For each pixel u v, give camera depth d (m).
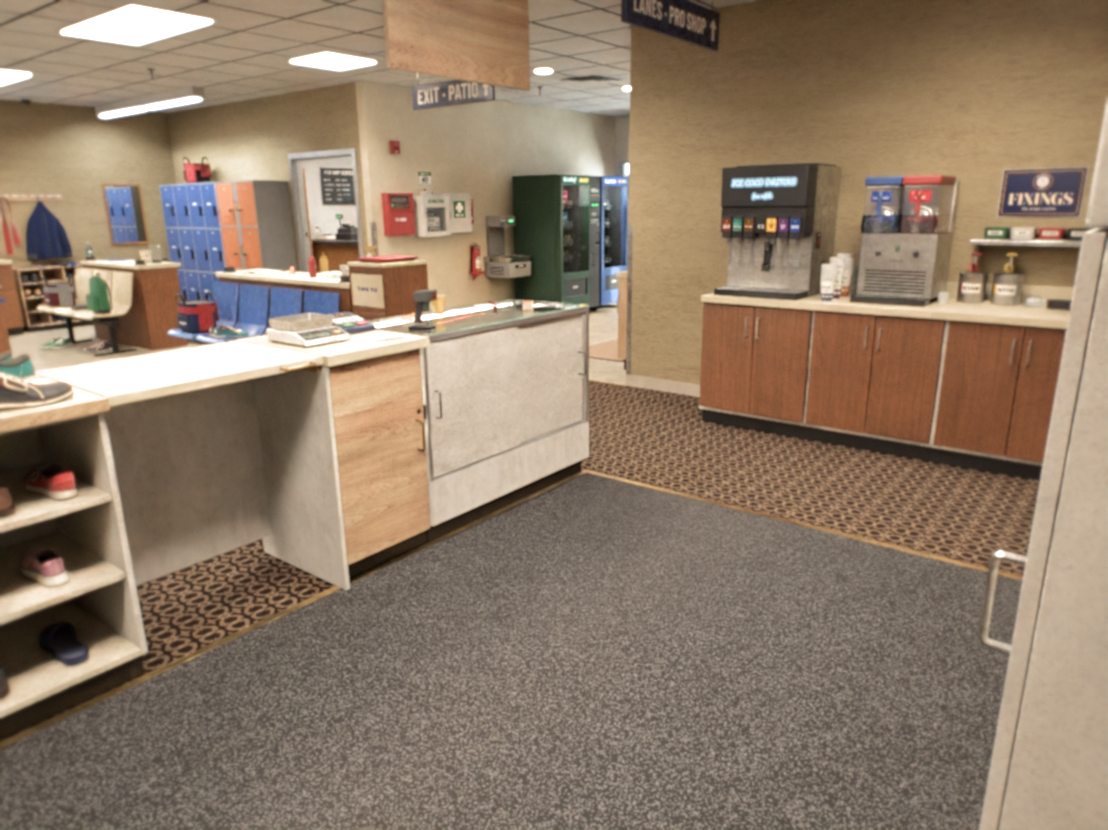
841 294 4.805
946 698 2.321
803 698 2.329
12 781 2.030
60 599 2.218
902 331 4.288
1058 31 4.093
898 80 4.614
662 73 5.541
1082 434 0.866
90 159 9.924
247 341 3.069
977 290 4.424
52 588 2.260
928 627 2.707
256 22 5.441
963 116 4.448
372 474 3.032
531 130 10.204
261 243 9.060
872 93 4.718
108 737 2.194
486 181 9.691
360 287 5.734
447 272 9.410
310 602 2.928
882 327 4.344
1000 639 2.628
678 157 5.611
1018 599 2.888
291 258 9.405
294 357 2.731
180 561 2.967
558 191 9.526
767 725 2.211
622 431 5.072
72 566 2.397
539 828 1.856
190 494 2.956
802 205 4.551
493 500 3.755
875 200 4.400
